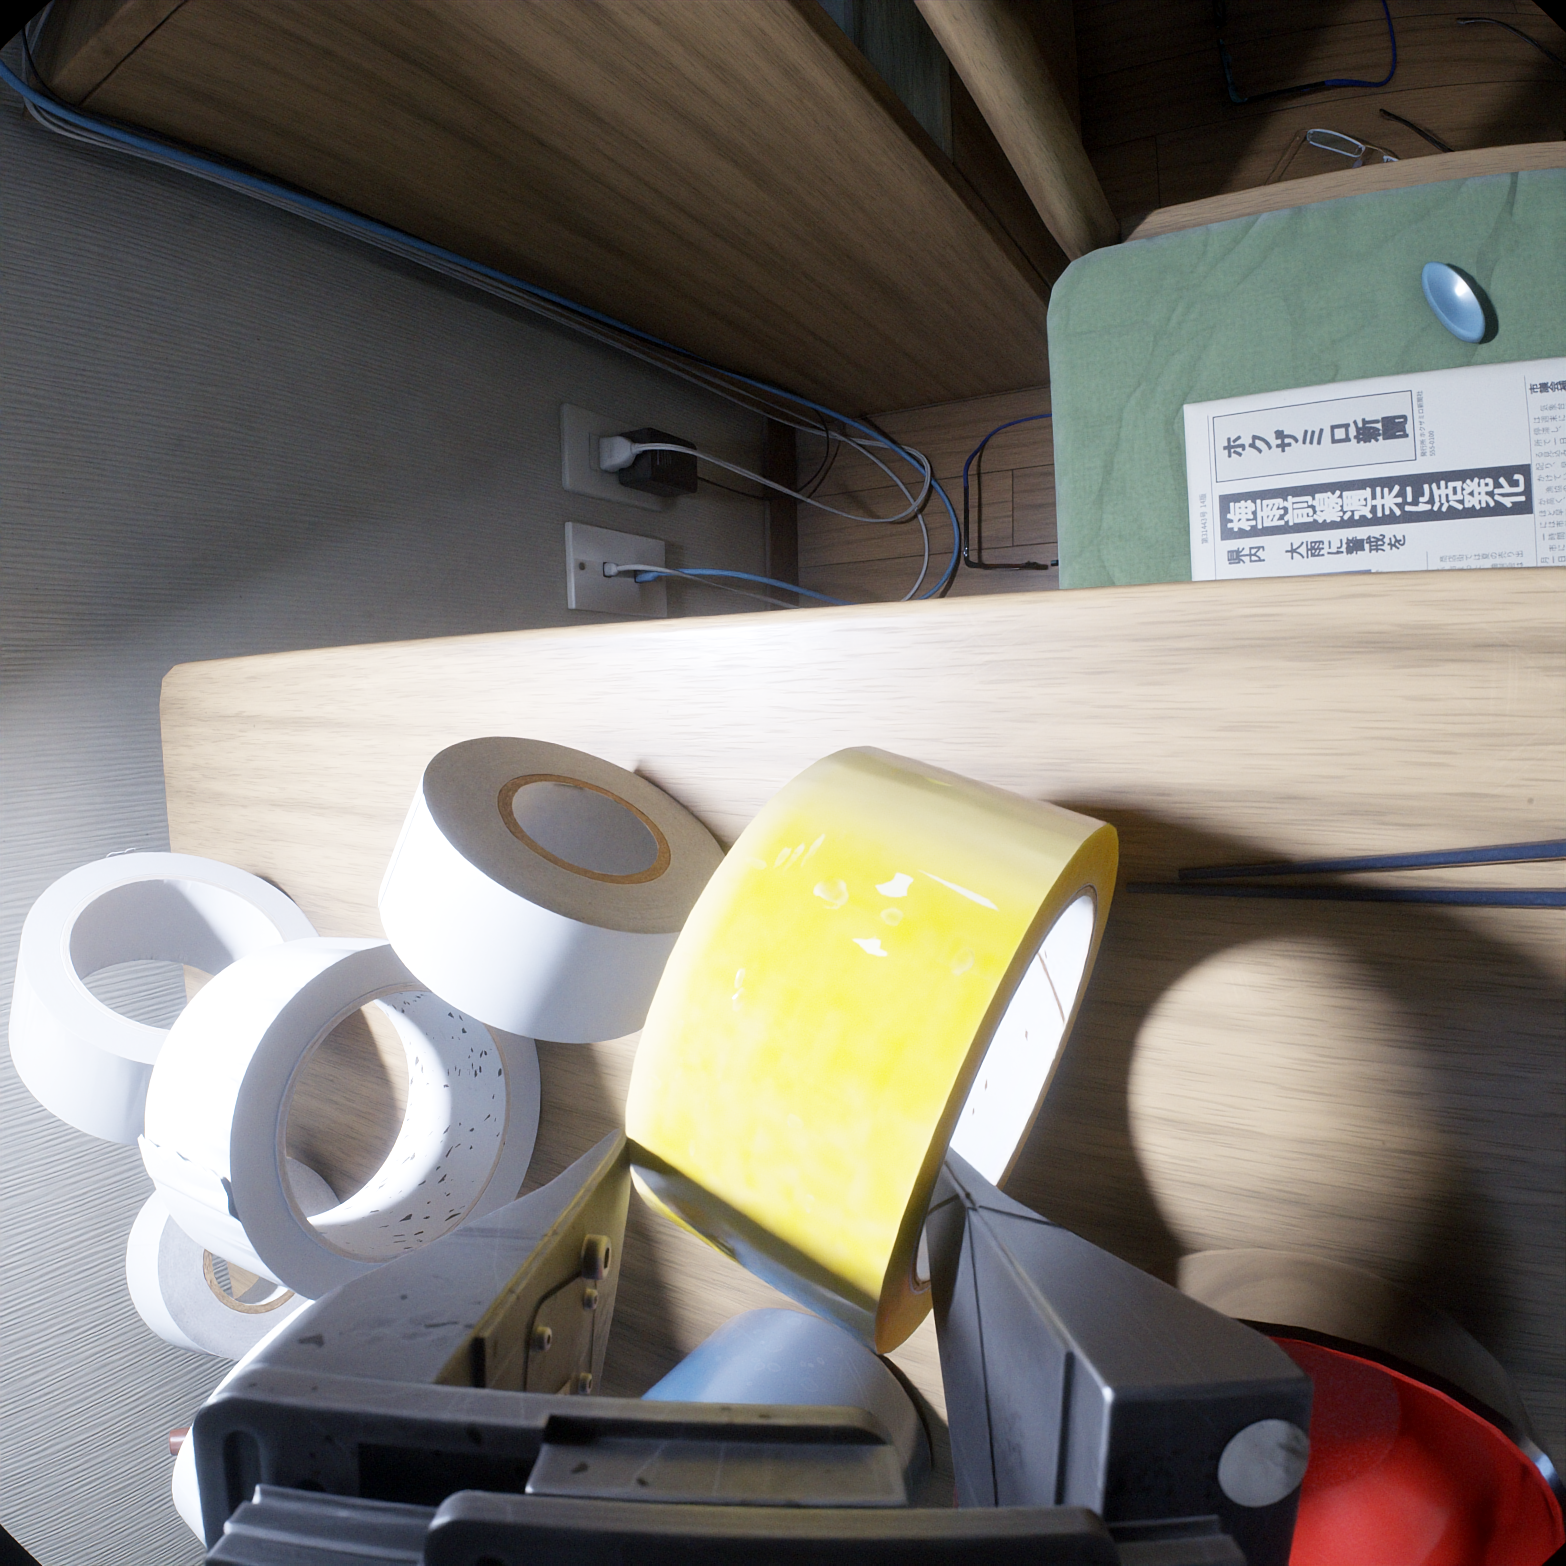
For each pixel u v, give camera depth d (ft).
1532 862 0.542
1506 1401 0.412
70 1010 0.925
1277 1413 0.255
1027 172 1.330
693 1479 0.221
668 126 1.472
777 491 3.245
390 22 1.155
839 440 3.255
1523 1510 0.448
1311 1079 0.622
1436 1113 0.581
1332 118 2.360
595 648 0.913
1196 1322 0.295
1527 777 0.540
